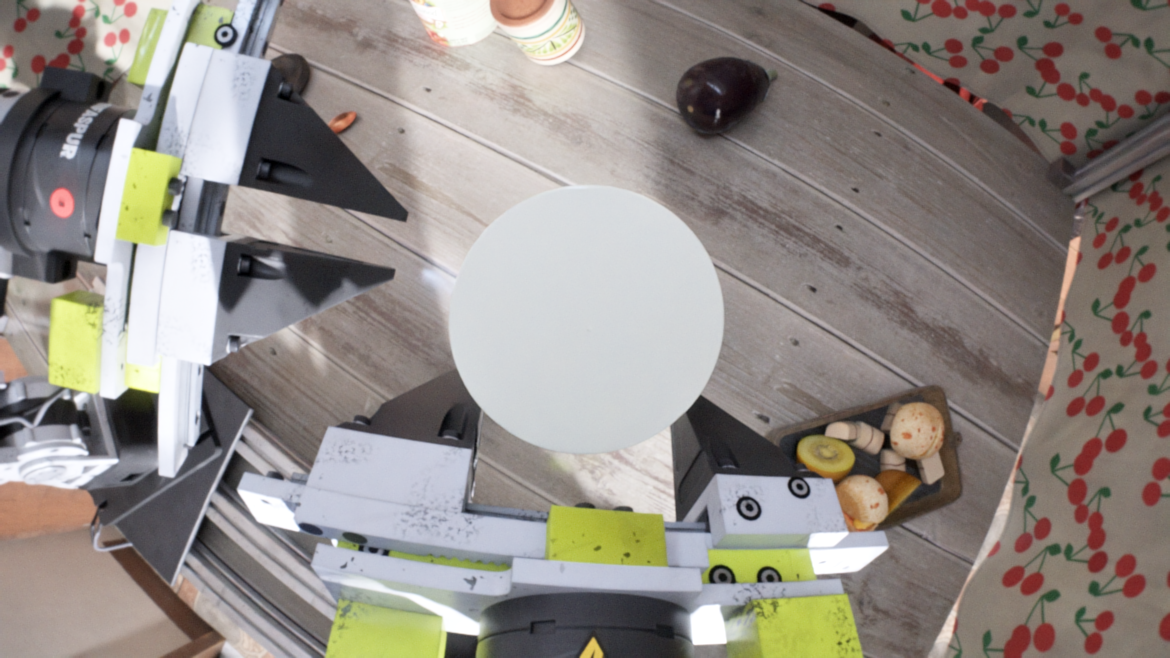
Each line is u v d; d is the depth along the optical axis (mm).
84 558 914
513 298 143
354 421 141
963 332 484
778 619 112
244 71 134
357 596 117
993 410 467
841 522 142
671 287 146
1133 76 357
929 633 421
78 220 113
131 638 826
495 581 112
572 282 143
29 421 254
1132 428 320
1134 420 323
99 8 463
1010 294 494
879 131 531
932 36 503
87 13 447
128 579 987
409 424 146
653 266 145
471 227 503
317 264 169
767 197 511
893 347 481
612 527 118
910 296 492
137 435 376
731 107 466
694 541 130
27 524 781
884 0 512
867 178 518
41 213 107
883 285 494
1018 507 431
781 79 542
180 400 155
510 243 140
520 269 141
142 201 119
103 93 128
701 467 164
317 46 552
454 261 496
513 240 140
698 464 167
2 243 105
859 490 390
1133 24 319
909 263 499
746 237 502
